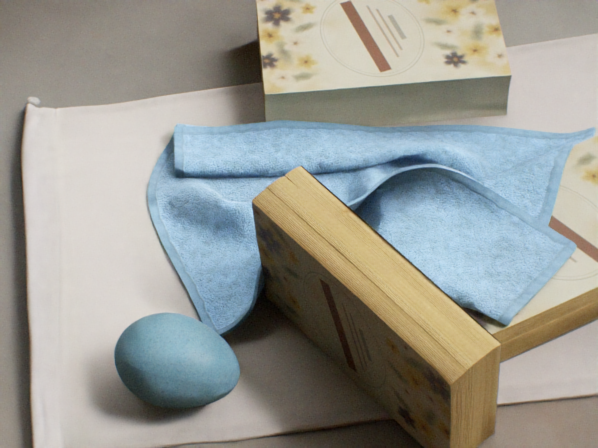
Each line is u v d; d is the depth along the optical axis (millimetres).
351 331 921
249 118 1115
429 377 863
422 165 994
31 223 1045
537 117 1104
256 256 1032
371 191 988
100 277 1021
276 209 918
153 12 1198
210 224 1040
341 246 898
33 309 1000
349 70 1086
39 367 972
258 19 1123
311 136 1088
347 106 1092
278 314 1006
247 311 985
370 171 1066
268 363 980
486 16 1118
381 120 1103
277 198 922
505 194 1005
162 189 1066
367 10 1127
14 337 1008
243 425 953
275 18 1123
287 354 985
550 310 951
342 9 1128
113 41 1179
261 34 1113
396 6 1129
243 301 1007
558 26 1171
